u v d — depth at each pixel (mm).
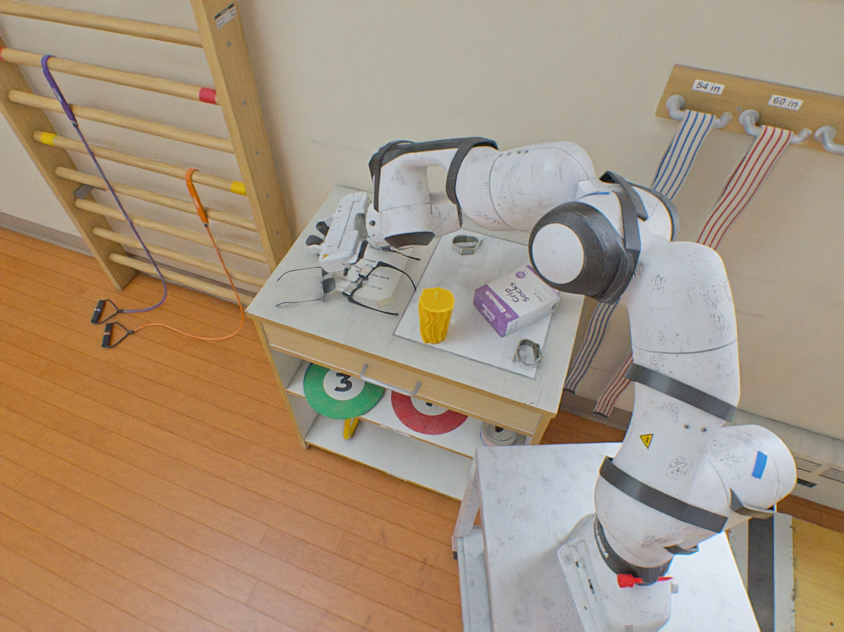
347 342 1135
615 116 1048
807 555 1547
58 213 2233
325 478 1754
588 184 638
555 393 1054
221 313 2182
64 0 1341
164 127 1433
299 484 1743
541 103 1085
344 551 1614
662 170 1016
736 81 900
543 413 1043
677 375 568
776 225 1089
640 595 788
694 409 569
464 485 1649
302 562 1595
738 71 904
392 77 1168
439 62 1101
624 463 620
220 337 2108
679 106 950
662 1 869
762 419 1536
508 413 1121
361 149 1356
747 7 830
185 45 1310
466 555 1397
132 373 2010
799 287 1177
